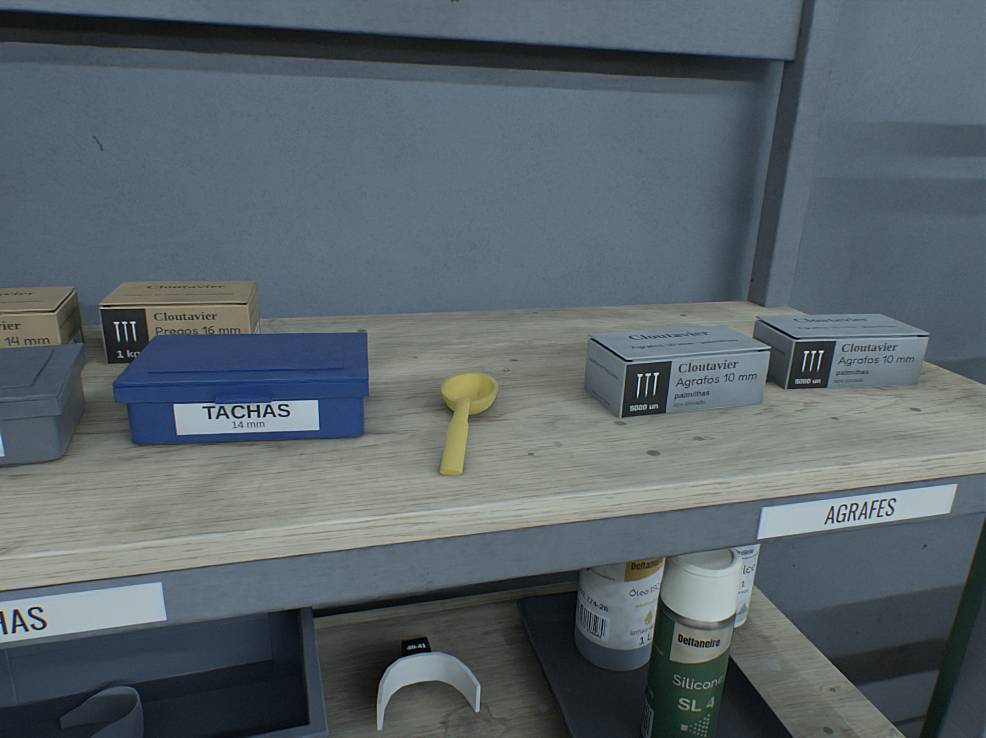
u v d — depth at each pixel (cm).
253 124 70.0
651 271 86.7
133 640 68.0
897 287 97.4
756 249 84.5
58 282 70.0
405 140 74.2
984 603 58.8
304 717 69.5
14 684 65.9
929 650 125.3
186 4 60.2
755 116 83.7
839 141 87.7
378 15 64.3
